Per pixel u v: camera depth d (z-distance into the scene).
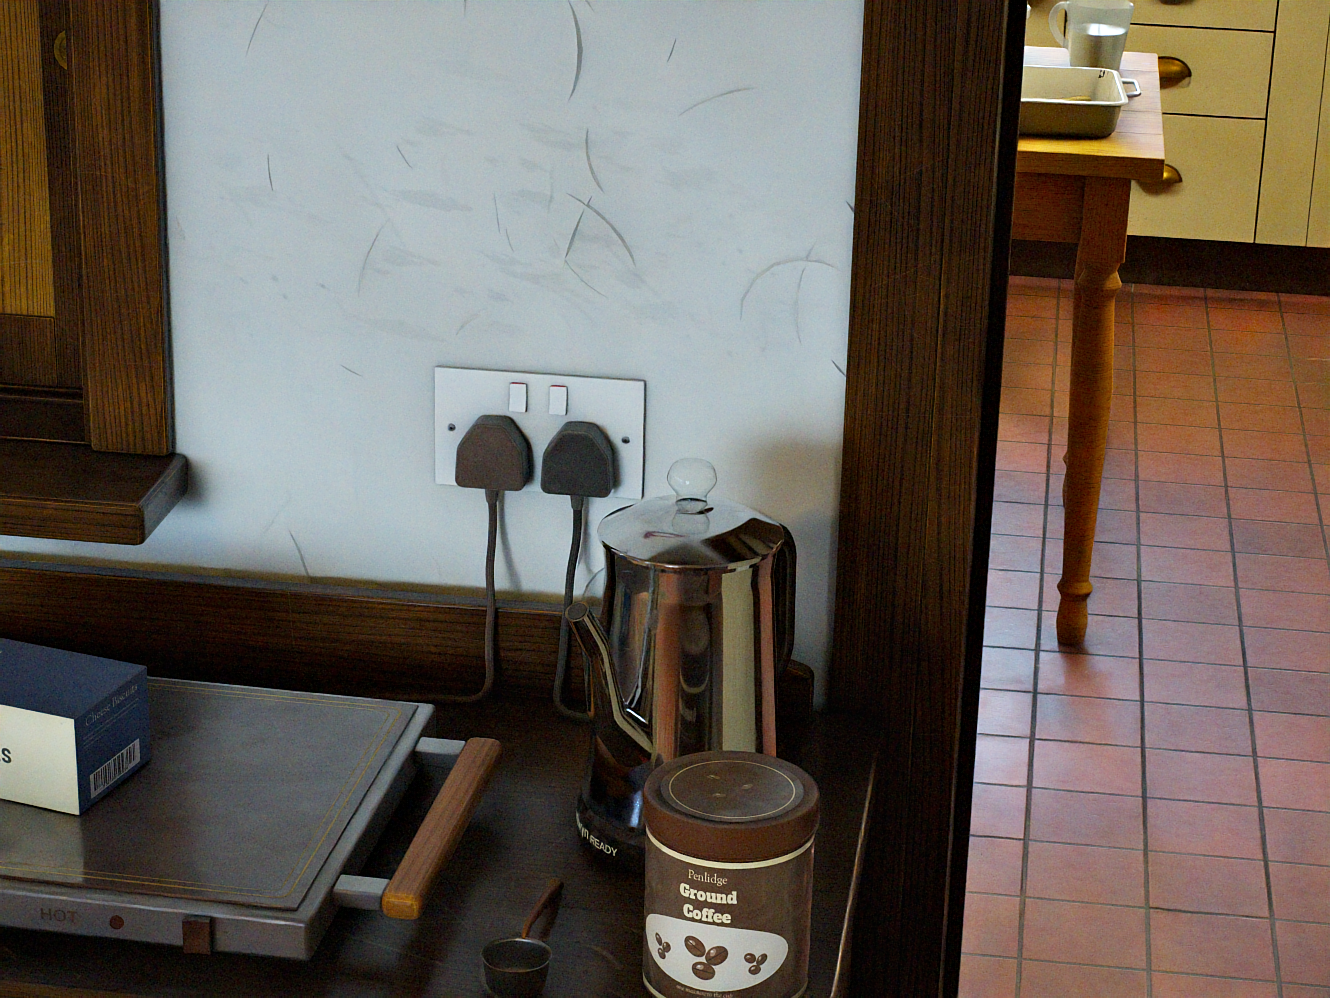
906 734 2.002
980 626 2.123
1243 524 4.721
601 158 1.894
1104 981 3.330
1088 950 3.397
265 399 1.990
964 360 1.900
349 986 1.630
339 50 1.894
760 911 1.579
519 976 1.608
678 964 1.598
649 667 1.718
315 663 2.011
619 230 1.910
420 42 1.884
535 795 1.860
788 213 1.889
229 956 1.658
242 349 1.979
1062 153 3.931
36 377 2.128
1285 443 5.100
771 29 1.848
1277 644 4.261
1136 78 4.381
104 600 2.017
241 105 1.917
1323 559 4.584
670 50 1.861
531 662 1.987
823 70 1.852
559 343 1.944
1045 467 4.952
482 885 1.745
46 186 2.077
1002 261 2.023
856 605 1.973
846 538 1.956
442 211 1.923
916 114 1.846
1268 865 3.608
